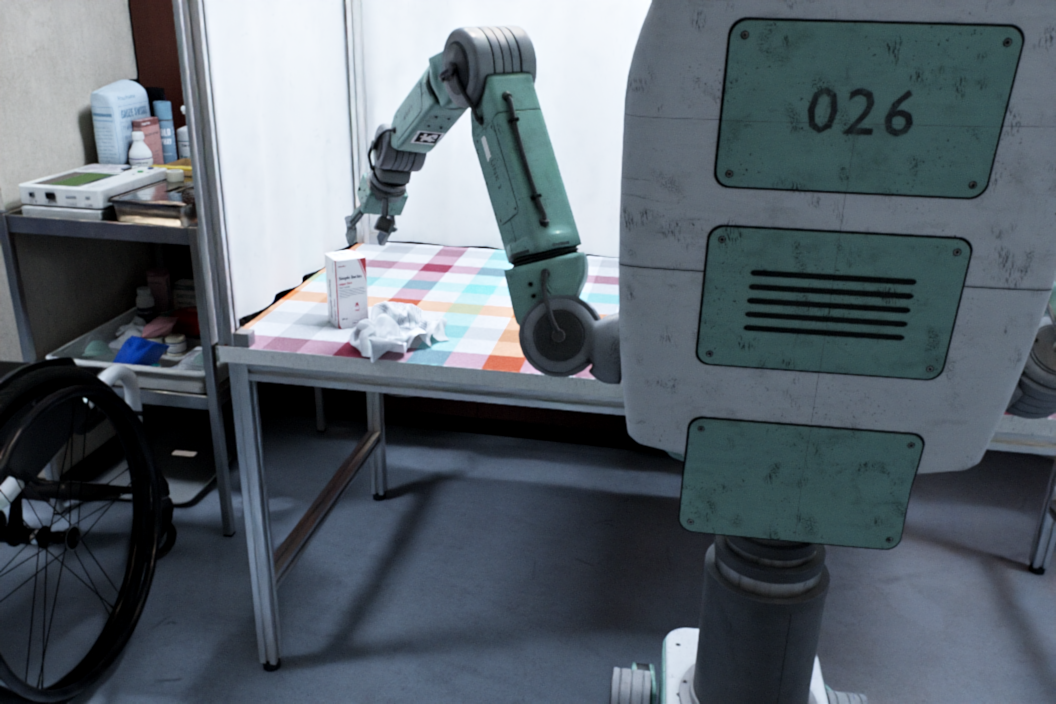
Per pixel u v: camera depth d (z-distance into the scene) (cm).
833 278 94.2
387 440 294.1
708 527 110.4
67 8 240.6
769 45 84.9
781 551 116.1
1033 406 109.6
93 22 251.2
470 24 214.7
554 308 113.0
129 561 205.9
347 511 254.0
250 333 165.7
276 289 195.3
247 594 218.6
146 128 251.3
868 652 204.1
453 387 162.6
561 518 253.0
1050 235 89.9
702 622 126.7
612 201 222.8
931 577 231.0
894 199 90.1
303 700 186.7
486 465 280.1
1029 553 241.9
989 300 93.4
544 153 116.4
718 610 121.8
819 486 106.4
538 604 217.4
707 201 92.8
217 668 194.8
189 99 152.4
